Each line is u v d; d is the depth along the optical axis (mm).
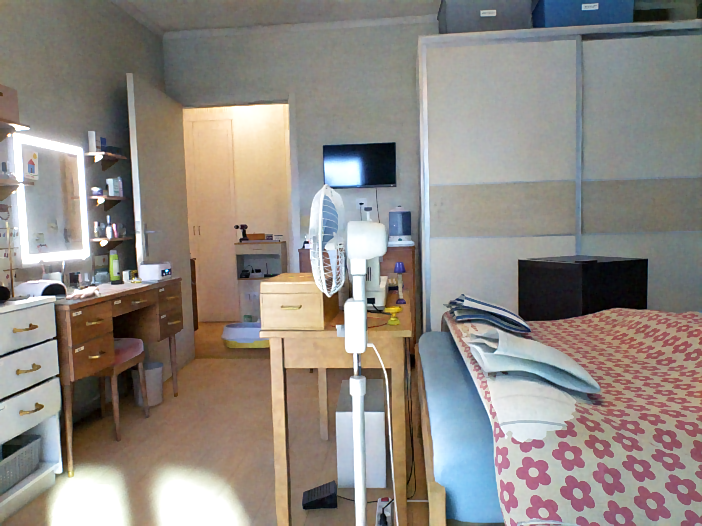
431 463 1370
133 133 3305
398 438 1664
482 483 1179
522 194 3425
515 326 2122
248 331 4635
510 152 3411
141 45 3824
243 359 4267
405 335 1606
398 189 4083
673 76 3320
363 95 4052
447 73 3410
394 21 3975
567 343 2040
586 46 3354
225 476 2267
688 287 3410
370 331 1615
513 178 3422
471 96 3407
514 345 1372
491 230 3461
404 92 4022
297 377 3720
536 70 3357
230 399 3283
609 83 3358
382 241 1373
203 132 5815
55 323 2190
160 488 2177
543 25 3465
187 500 2075
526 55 3356
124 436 2737
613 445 1126
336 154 3991
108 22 3394
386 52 4012
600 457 1097
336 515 1939
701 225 3373
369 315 1872
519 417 1171
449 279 3511
